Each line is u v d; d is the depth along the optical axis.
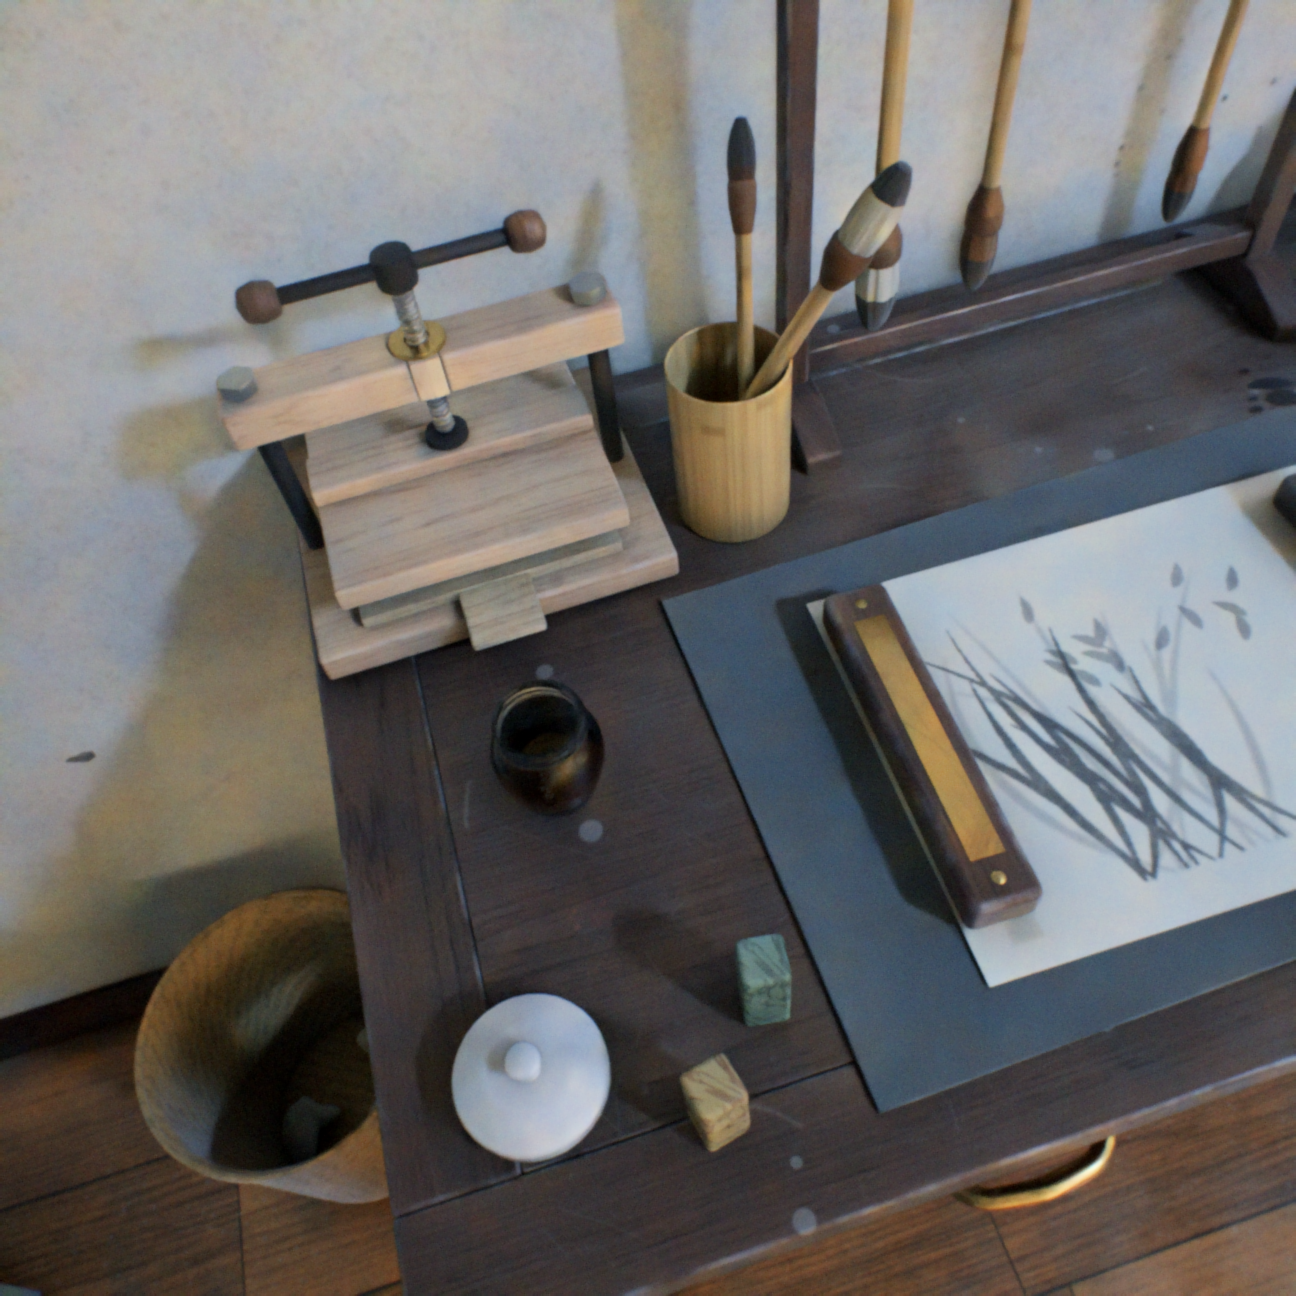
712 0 0.618
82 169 0.591
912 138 0.722
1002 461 0.711
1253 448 0.694
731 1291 1.110
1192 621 0.621
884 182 0.505
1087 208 0.810
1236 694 0.591
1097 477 0.692
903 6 0.520
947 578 0.653
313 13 0.565
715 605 0.660
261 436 0.597
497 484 0.648
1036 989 0.510
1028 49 0.697
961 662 0.618
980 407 0.742
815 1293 1.102
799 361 0.712
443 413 0.637
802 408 0.719
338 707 0.645
